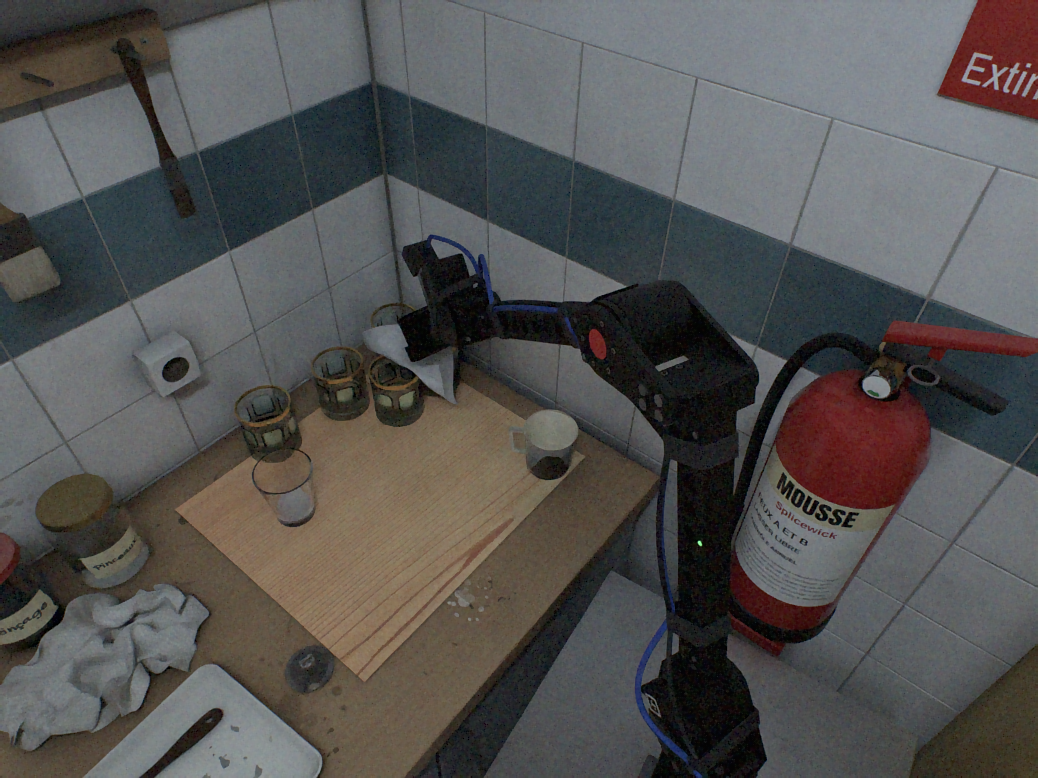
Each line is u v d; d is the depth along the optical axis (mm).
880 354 698
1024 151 633
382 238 1281
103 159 852
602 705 883
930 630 1003
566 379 1209
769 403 817
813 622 931
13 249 766
